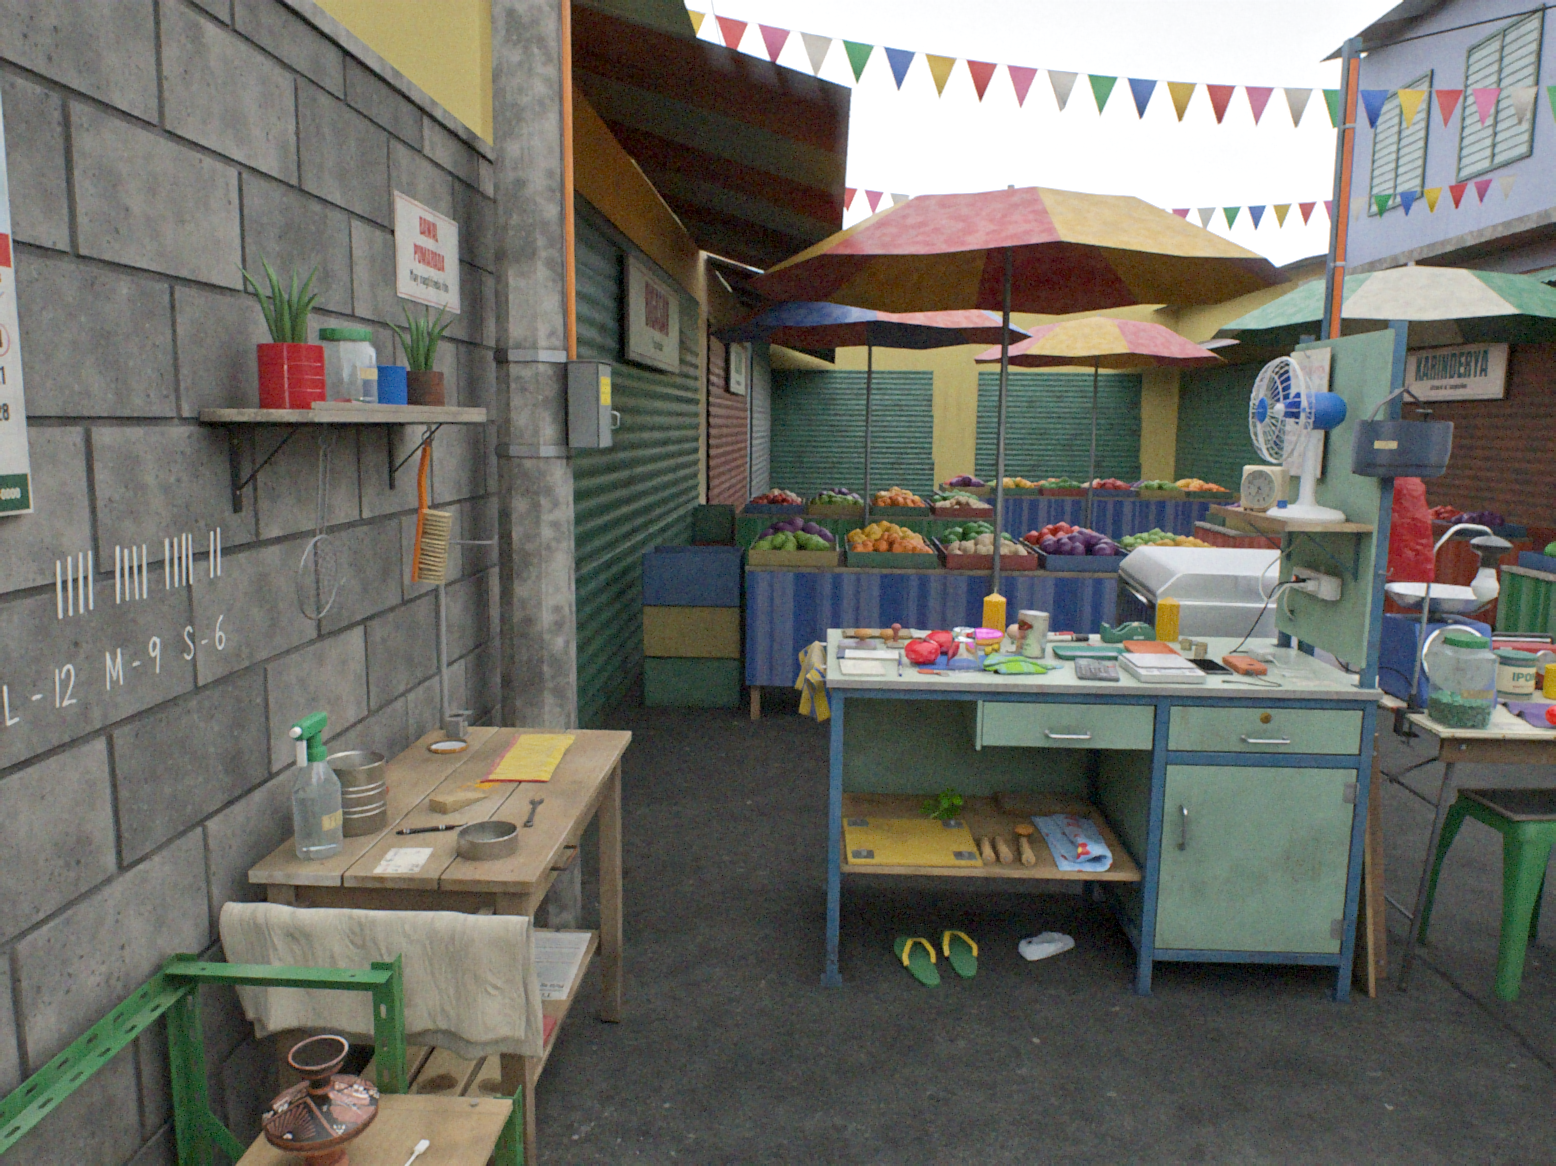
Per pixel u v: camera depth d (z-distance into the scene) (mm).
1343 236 2846
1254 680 2665
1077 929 3084
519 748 2361
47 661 1305
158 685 1527
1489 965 2889
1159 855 2674
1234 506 7623
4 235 1202
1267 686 2601
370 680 2246
